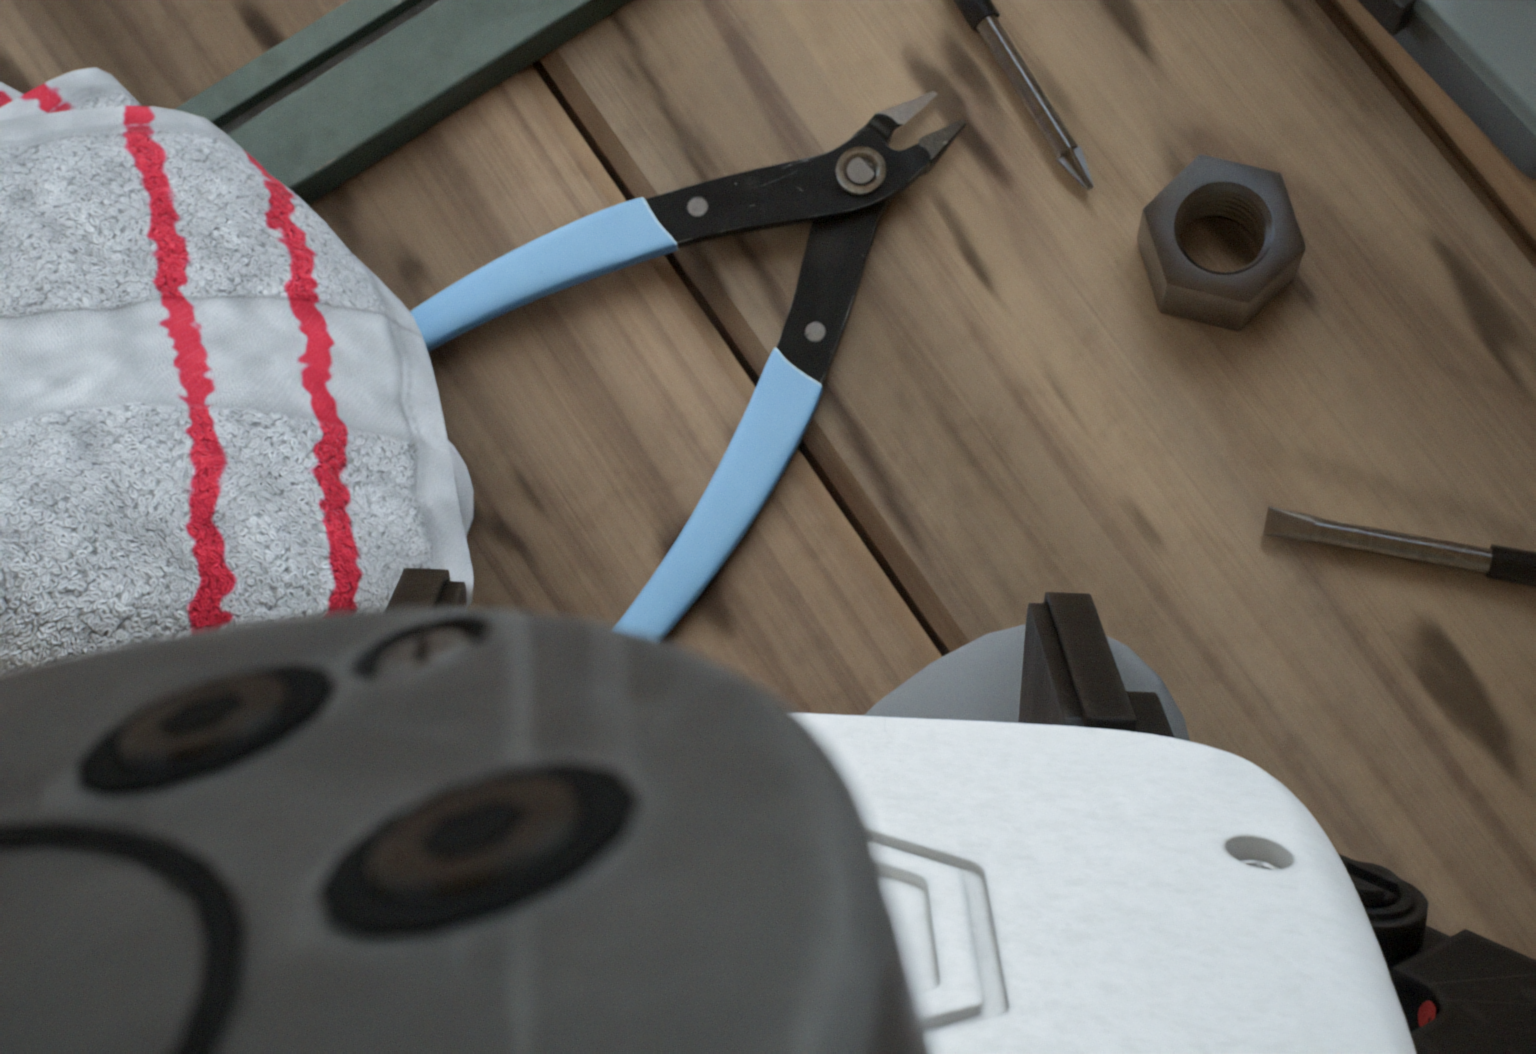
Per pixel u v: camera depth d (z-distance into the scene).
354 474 0.453
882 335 0.502
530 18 0.516
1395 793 0.467
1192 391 0.493
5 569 0.409
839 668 0.483
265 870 0.055
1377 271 0.498
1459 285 0.496
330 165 0.511
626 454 0.499
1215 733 0.473
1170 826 0.186
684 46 0.524
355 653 0.068
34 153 0.480
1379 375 0.491
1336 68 0.511
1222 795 0.193
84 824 0.060
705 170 0.516
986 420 0.495
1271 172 0.488
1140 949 0.167
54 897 0.057
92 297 0.459
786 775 0.052
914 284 0.505
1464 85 0.495
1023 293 0.502
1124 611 0.482
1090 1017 0.157
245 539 0.433
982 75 0.516
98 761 0.065
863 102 0.517
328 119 0.513
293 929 0.051
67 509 0.418
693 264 0.509
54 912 0.056
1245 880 0.179
